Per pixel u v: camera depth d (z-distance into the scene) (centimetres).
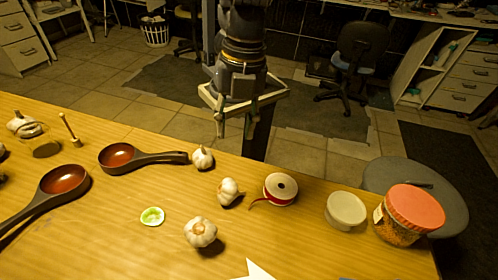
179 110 226.6
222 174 63.9
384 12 256.4
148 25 292.1
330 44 295.7
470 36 211.4
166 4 321.5
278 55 322.9
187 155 63.4
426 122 245.3
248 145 96.6
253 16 30.9
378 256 51.7
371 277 48.5
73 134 64.1
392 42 276.1
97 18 349.1
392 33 270.6
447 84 236.4
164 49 315.4
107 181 59.4
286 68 304.9
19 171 59.6
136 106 225.7
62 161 62.7
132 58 291.1
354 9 266.3
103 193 57.0
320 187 63.5
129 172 61.9
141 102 230.6
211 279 45.8
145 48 313.0
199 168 62.5
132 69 272.8
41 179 54.6
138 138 70.8
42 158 62.9
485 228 163.1
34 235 49.2
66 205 54.2
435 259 145.1
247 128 43.9
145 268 46.3
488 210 173.5
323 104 253.4
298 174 66.0
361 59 208.0
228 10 57.4
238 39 31.9
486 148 223.0
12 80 238.2
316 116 237.3
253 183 62.7
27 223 50.8
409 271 50.1
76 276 44.6
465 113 252.5
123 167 59.7
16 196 54.9
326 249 51.8
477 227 163.0
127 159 64.1
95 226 51.3
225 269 47.3
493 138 234.5
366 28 194.1
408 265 50.9
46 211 52.9
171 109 226.7
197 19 270.3
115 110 219.0
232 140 203.5
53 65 264.5
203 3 76.9
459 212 102.2
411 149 213.4
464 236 157.4
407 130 232.6
